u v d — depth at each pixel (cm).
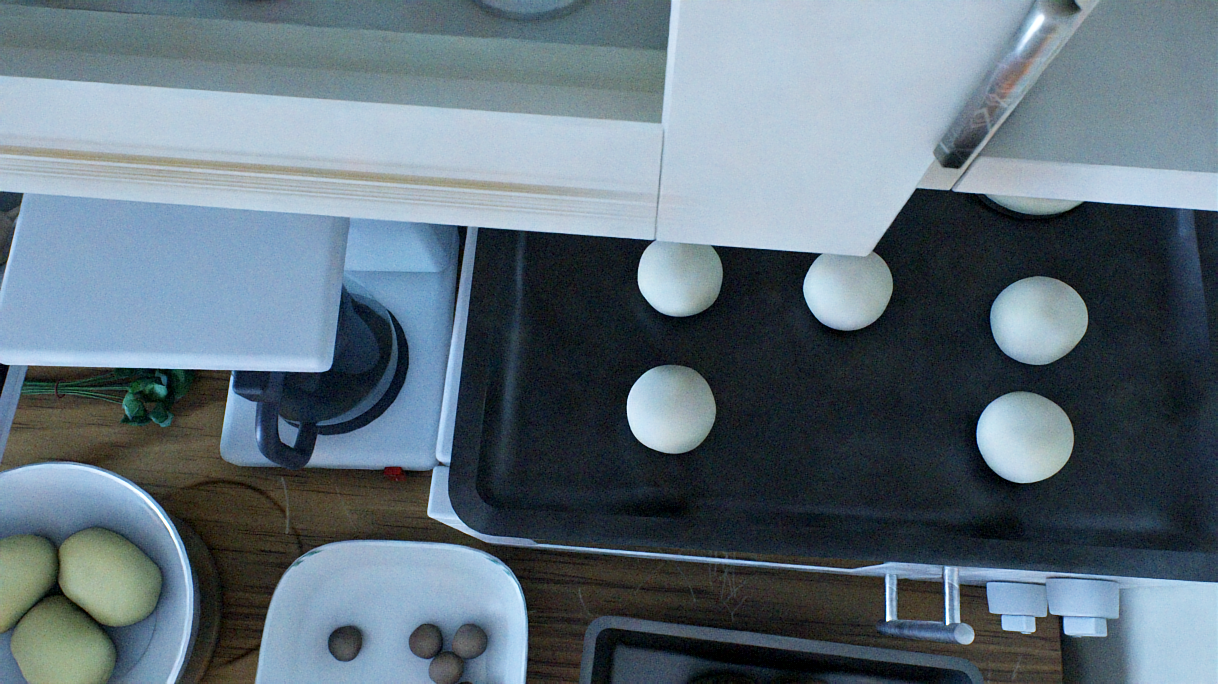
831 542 45.3
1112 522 47.6
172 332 46.0
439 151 18.6
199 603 66.4
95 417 76.1
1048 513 47.9
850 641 71.1
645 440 46.4
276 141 18.8
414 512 73.8
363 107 17.3
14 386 80.2
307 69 17.4
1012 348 48.4
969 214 52.8
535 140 17.9
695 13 13.6
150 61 17.5
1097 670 71.7
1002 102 14.4
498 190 20.2
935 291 51.5
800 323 50.9
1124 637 68.2
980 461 48.7
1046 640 71.1
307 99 17.2
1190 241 50.4
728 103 16.0
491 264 49.5
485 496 46.3
